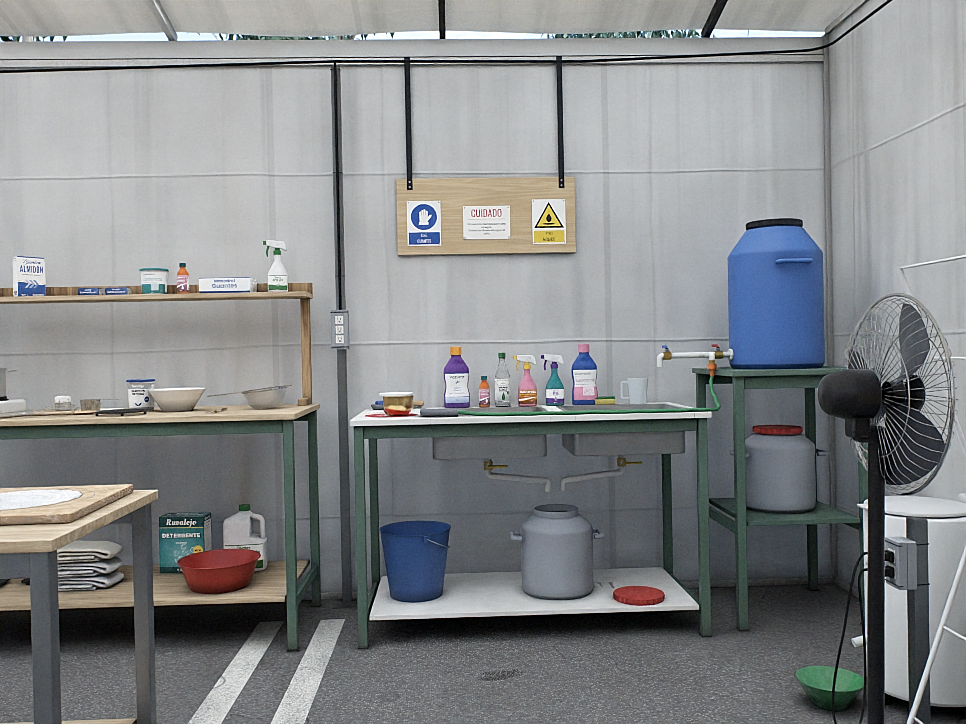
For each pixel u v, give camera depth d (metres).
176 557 3.497
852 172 3.632
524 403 3.663
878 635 1.749
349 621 3.454
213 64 3.654
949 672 2.410
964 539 2.408
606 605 3.205
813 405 3.740
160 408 3.345
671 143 3.827
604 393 3.827
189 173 3.744
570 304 3.818
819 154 3.855
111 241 3.734
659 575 3.610
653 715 2.516
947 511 2.450
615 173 3.818
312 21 3.690
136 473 3.746
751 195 3.845
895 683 2.484
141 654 1.983
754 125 3.842
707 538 3.179
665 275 3.831
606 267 3.821
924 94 3.071
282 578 3.384
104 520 1.713
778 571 3.865
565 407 3.588
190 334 3.752
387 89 3.775
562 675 2.838
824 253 3.860
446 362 3.794
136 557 1.980
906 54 3.186
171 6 3.601
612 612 3.501
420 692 2.720
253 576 3.424
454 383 3.645
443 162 3.786
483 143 3.793
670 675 2.819
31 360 3.721
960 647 2.408
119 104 3.729
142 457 3.748
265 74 3.752
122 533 3.745
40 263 3.570
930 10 3.023
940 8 2.962
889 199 3.330
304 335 3.651
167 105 3.737
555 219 3.792
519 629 3.312
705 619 3.182
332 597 3.771
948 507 2.499
